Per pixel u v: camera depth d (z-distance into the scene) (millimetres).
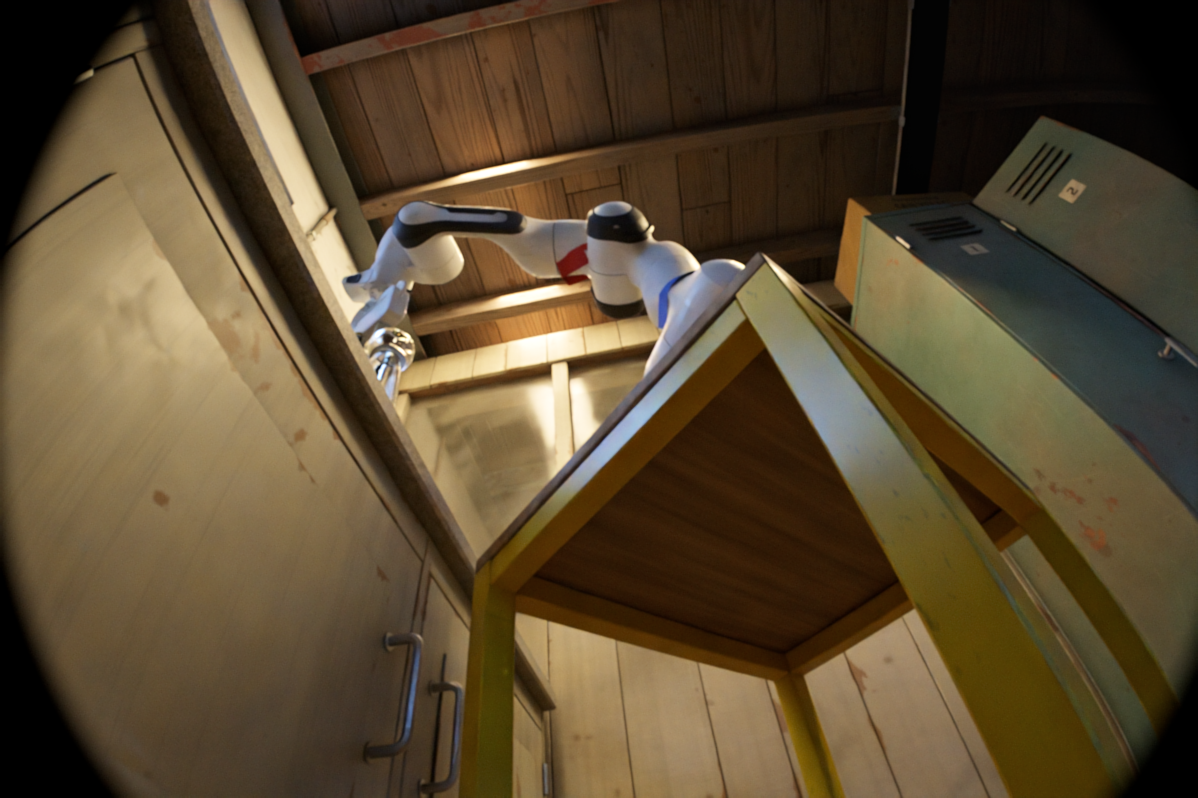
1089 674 867
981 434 1117
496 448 2556
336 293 1635
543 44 1565
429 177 1772
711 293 707
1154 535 702
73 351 225
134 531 246
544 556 461
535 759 868
